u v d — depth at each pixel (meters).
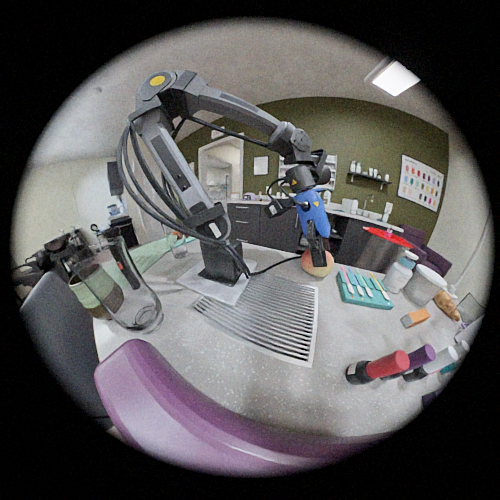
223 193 5.800
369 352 0.070
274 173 1.412
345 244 0.971
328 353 0.091
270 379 0.073
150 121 0.063
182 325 0.130
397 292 0.144
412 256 0.114
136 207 1.663
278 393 0.056
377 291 0.158
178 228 0.121
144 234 1.994
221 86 0.511
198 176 2.008
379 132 0.458
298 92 0.561
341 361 0.076
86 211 1.039
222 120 1.231
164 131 0.084
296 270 0.276
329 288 0.209
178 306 0.161
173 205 0.122
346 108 0.491
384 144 0.509
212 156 2.039
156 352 0.066
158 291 0.183
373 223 0.741
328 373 0.067
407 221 0.721
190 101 0.073
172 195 0.140
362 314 0.133
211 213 0.150
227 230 0.175
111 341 0.061
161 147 0.094
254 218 1.345
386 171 0.669
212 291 0.194
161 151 0.097
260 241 1.447
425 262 0.429
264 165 1.408
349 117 0.554
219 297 0.183
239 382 0.069
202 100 0.076
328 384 0.054
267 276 0.257
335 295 0.188
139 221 1.812
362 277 0.205
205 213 0.146
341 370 0.065
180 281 0.209
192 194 0.140
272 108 0.886
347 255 0.999
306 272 0.267
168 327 0.121
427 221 0.498
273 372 0.081
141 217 1.823
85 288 0.057
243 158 1.481
